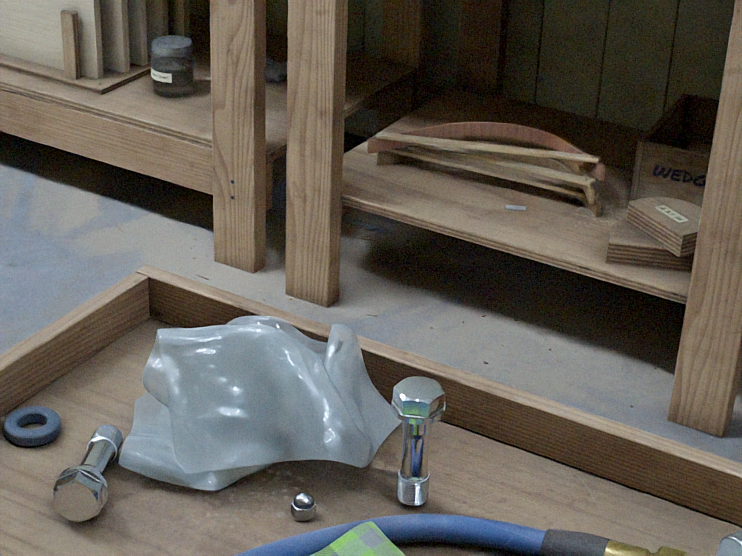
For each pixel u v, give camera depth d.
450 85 2.985
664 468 0.728
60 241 2.631
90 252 2.597
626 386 2.268
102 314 0.834
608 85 2.800
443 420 0.792
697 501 0.726
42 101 2.701
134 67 2.793
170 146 2.579
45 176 2.877
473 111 2.738
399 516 0.691
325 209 2.364
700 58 2.681
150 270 0.871
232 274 2.544
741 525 0.718
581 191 2.359
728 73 1.915
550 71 2.853
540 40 2.842
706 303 2.071
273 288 2.505
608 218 2.345
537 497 0.735
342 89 2.284
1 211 2.731
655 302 2.514
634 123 2.804
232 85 2.400
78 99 2.666
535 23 2.828
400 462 0.757
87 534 0.694
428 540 0.692
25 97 2.719
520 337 2.389
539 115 2.733
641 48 2.734
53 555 0.680
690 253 2.155
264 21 2.352
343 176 2.450
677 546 0.704
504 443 0.776
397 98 2.921
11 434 0.753
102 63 2.727
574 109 2.860
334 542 0.668
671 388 2.267
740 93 1.918
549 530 0.683
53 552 0.682
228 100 2.417
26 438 0.751
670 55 2.710
